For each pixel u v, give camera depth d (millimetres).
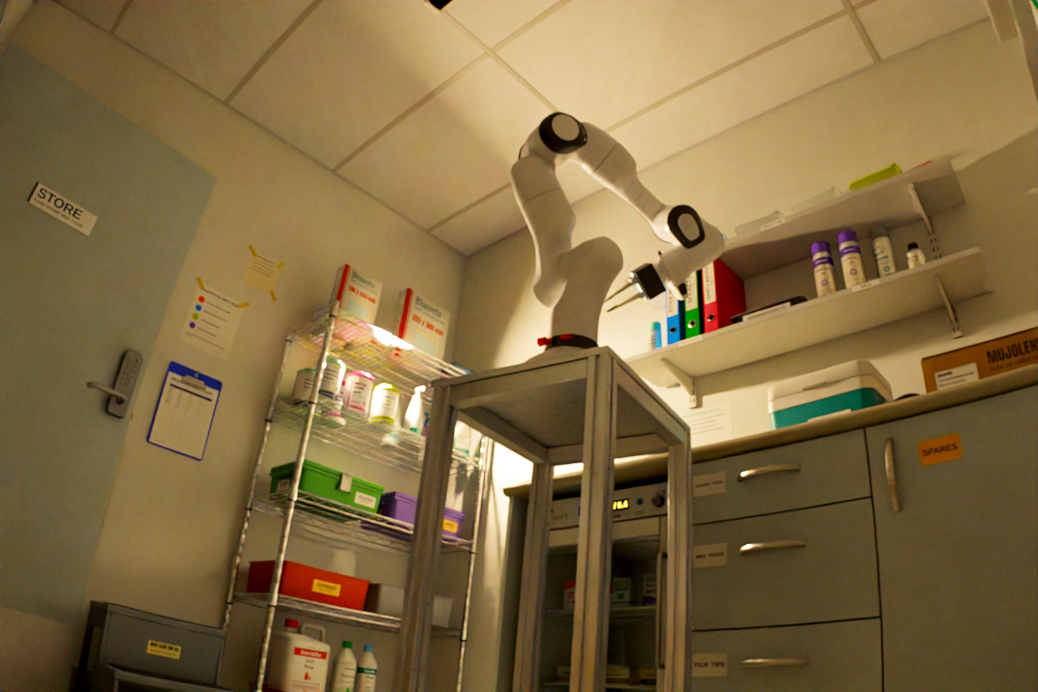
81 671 1714
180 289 2448
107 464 1977
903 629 1113
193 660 1872
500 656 1747
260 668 1929
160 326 2243
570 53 2481
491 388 1279
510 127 2856
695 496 1547
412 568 1187
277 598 2049
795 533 1345
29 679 1569
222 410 2466
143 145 2300
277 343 2727
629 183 1702
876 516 1241
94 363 2012
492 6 2309
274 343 2716
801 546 1317
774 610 1306
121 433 2042
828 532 1297
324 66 2589
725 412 2256
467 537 2869
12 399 1753
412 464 3103
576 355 1203
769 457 1458
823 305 1901
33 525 1723
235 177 2752
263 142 2905
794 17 2219
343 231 3143
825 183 2326
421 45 2484
